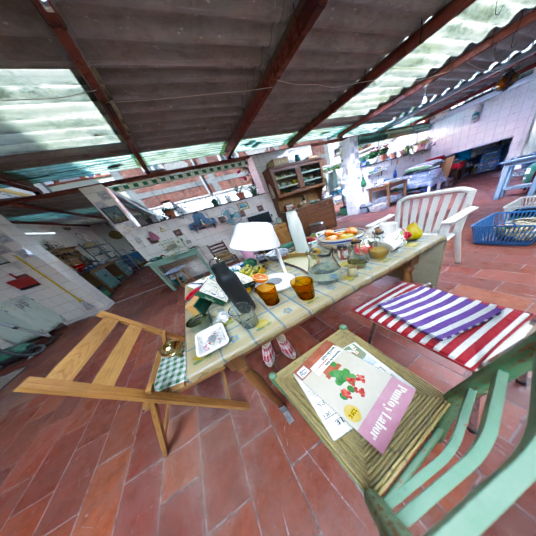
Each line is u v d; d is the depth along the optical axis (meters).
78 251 4.653
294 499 0.550
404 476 0.447
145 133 1.990
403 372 0.497
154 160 2.690
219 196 7.635
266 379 0.958
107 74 1.205
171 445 0.786
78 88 1.263
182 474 0.682
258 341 0.452
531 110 3.634
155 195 6.664
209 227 3.209
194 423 0.847
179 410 0.930
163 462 0.735
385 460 0.353
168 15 0.993
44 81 1.120
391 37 1.605
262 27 1.199
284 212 3.484
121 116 1.635
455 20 1.629
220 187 7.557
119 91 1.363
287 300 0.584
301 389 0.530
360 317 1.193
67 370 0.495
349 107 2.784
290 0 1.081
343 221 4.388
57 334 2.409
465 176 5.498
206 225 2.999
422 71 2.332
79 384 0.481
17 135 1.521
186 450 0.752
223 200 7.768
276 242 0.576
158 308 2.369
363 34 1.486
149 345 1.589
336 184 4.902
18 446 0.995
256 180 3.425
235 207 3.282
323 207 3.674
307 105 2.337
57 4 0.834
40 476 0.816
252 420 0.789
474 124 4.298
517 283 1.095
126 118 1.661
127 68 1.222
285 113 2.403
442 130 4.769
